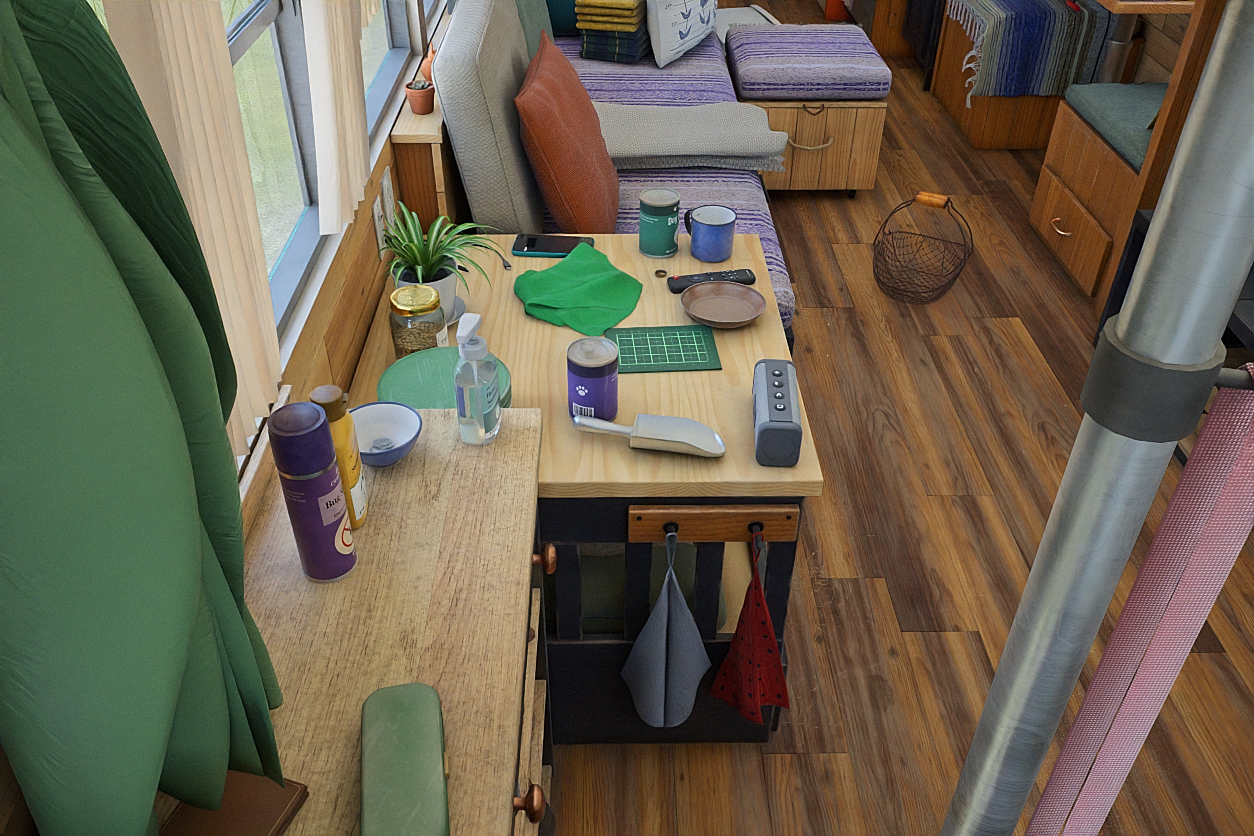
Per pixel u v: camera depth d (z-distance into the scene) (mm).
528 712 1280
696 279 1829
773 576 1536
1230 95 288
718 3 5481
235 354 1001
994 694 459
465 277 1865
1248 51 280
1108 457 363
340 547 1026
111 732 604
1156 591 435
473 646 978
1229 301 322
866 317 2914
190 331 645
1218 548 386
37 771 613
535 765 1449
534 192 2168
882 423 2516
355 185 1485
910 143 3942
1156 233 322
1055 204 3154
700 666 1616
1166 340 331
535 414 1274
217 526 732
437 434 1241
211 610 710
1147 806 1686
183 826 812
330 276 1491
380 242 1798
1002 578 2098
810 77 3220
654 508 1435
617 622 1673
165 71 811
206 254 909
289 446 936
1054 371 2701
